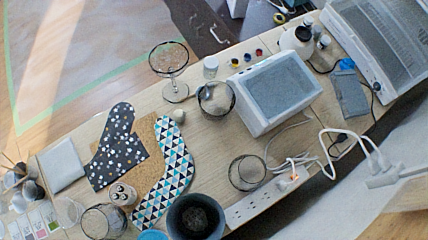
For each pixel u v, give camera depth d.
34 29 1.668
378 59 0.653
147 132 0.660
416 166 0.346
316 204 0.659
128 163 0.630
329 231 0.420
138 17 1.722
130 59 1.608
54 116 1.458
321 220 0.509
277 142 0.677
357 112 0.669
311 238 0.448
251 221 1.033
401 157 0.476
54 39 1.640
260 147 0.670
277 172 0.623
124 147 0.640
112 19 1.709
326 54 0.780
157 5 1.764
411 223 0.209
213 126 0.680
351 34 0.706
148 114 0.676
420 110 0.675
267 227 0.766
